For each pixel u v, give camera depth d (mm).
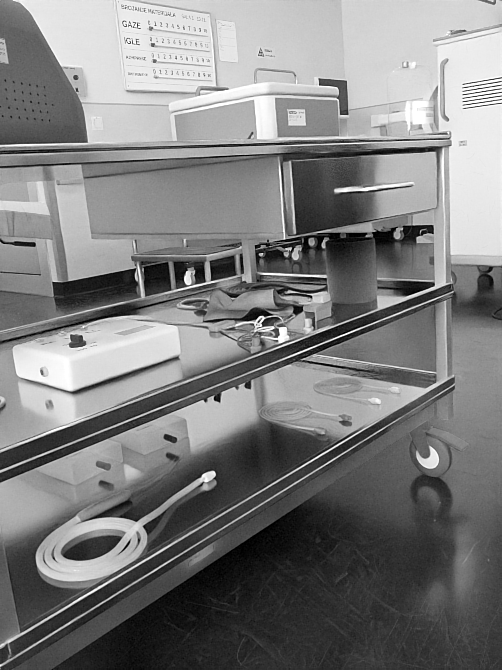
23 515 965
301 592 1052
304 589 1059
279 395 1397
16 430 744
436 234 1299
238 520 906
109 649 960
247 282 1666
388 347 2437
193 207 1087
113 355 905
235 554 1175
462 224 3304
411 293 1340
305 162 959
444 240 1291
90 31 4223
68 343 931
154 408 778
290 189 944
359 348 2457
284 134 1249
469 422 1676
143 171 1156
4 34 936
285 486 977
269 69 5248
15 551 869
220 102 1289
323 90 1327
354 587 1054
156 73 4617
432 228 6008
